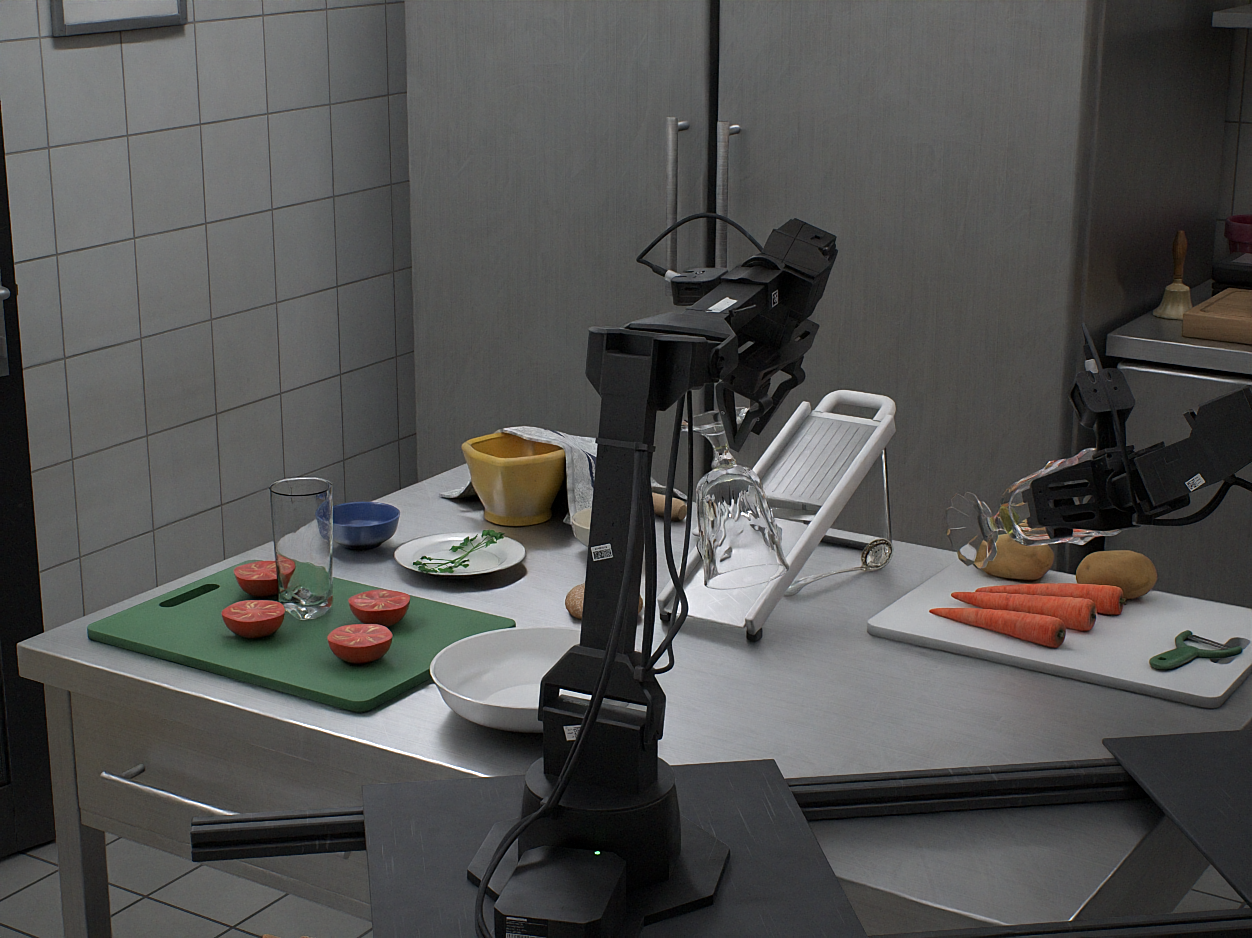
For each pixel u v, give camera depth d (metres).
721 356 1.715
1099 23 3.601
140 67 4.077
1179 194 4.086
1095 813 1.933
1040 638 2.286
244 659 2.256
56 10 3.863
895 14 3.729
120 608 2.442
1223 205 4.334
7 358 3.568
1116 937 1.657
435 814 1.846
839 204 3.877
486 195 4.305
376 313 4.805
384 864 1.756
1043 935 1.657
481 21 4.210
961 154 3.724
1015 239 3.707
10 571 3.662
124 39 4.031
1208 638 2.319
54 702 2.376
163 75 4.131
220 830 1.832
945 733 2.104
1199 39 4.042
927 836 1.887
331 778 2.163
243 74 4.320
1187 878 2.197
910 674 2.252
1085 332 1.903
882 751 2.062
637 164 4.092
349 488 4.819
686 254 4.081
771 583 2.364
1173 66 3.938
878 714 2.149
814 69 3.839
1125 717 2.143
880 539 2.585
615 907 1.612
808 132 3.876
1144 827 1.906
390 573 2.558
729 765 1.944
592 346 1.709
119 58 4.028
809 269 1.890
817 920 1.667
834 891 1.712
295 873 2.226
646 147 4.072
